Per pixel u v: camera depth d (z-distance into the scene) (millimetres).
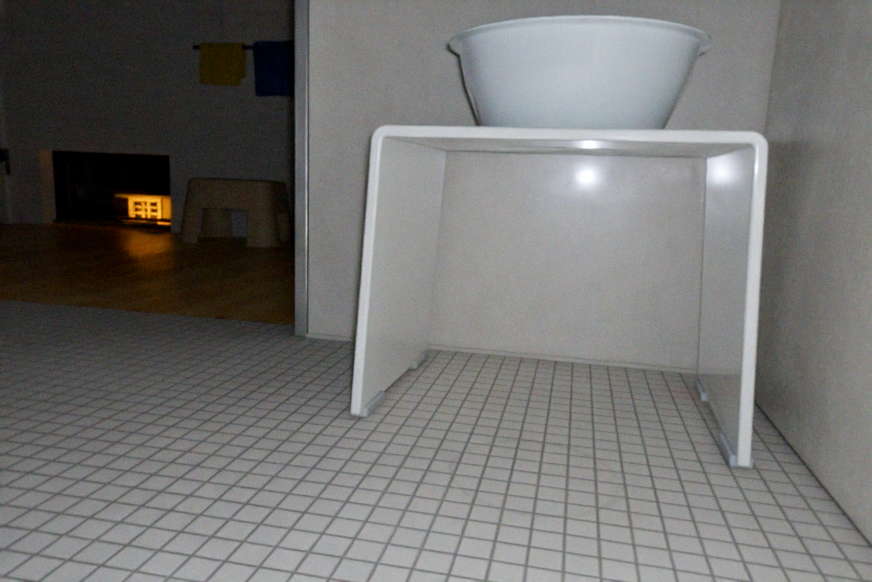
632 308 914
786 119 754
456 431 665
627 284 911
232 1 2390
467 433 661
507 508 513
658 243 893
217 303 1257
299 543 454
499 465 589
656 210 887
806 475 597
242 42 2406
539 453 619
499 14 891
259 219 2218
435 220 879
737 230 614
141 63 2504
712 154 742
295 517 488
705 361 788
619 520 502
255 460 581
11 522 470
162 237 2404
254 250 2123
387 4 920
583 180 901
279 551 444
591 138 582
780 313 720
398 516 494
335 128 964
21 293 1280
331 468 570
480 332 966
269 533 465
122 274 1550
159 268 1664
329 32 944
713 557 458
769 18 824
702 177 869
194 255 1941
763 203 557
